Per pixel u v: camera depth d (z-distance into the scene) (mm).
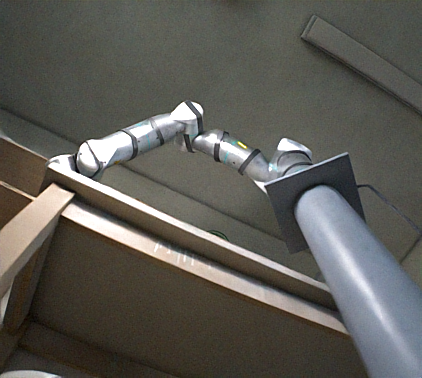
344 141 2443
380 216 2679
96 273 910
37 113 2351
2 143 1374
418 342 375
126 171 2458
